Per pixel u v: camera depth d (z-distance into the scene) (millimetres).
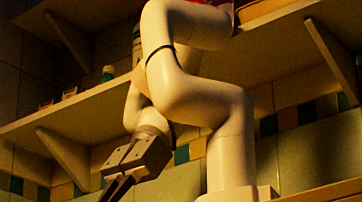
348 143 1525
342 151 1528
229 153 1225
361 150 1501
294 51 1586
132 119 1551
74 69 2170
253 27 1505
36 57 2162
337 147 1538
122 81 1696
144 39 1340
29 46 2152
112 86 1712
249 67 1643
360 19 1480
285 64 1634
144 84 1527
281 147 1626
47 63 2191
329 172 1530
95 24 2108
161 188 1804
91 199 1943
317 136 1578
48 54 2205
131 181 1436
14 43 2107
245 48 1572
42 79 2156
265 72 1663
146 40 1330
